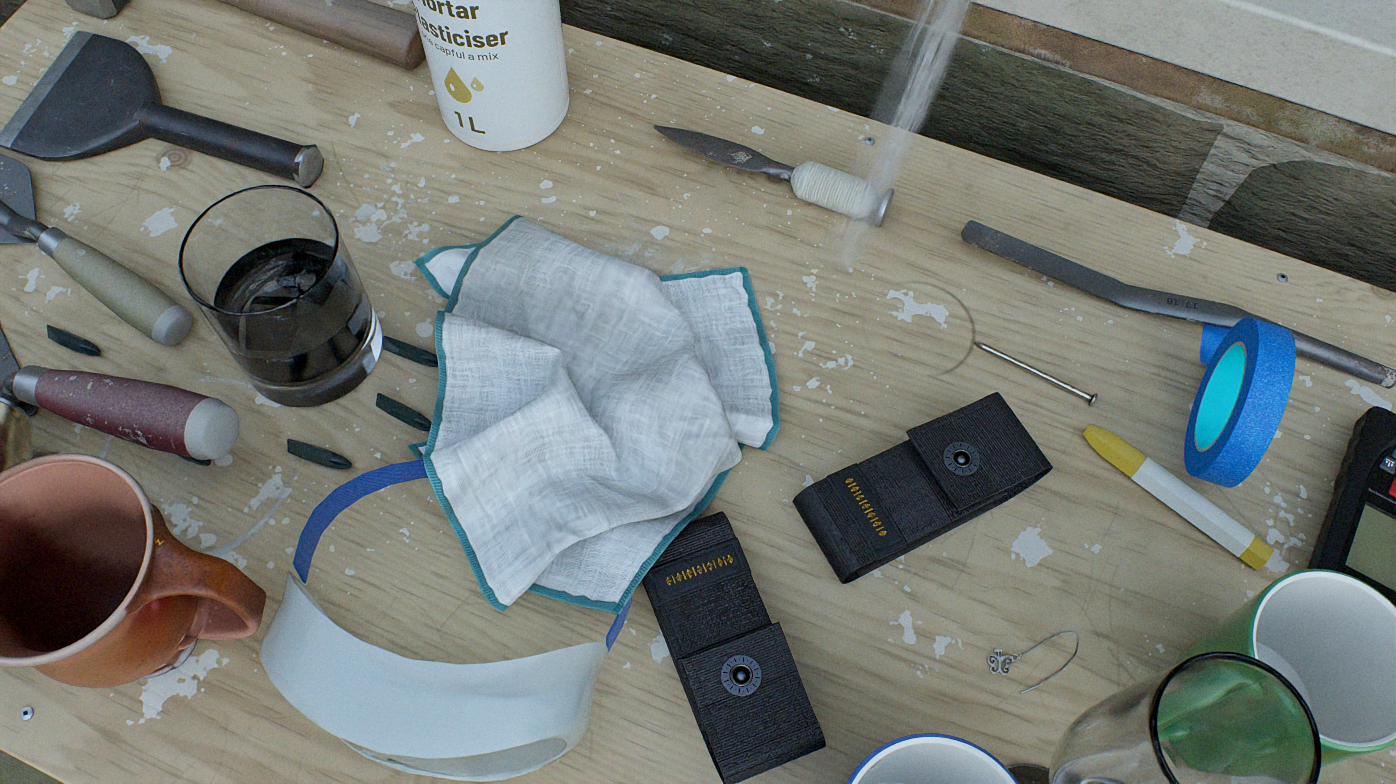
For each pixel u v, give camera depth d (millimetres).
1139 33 683
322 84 723
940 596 563
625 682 538
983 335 639
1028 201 688
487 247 632
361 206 675
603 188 685
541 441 557
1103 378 627
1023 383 624
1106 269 664
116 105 693
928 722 532
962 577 568
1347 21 634
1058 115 718
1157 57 693
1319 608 497
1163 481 583
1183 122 686
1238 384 595
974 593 564
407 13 722
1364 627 483
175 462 589
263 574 560
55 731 519
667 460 571
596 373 609
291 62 732
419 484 587
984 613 559
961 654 548
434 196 680
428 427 597
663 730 528
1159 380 627
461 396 587
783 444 603
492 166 692
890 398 618
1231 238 678
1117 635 555
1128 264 666
